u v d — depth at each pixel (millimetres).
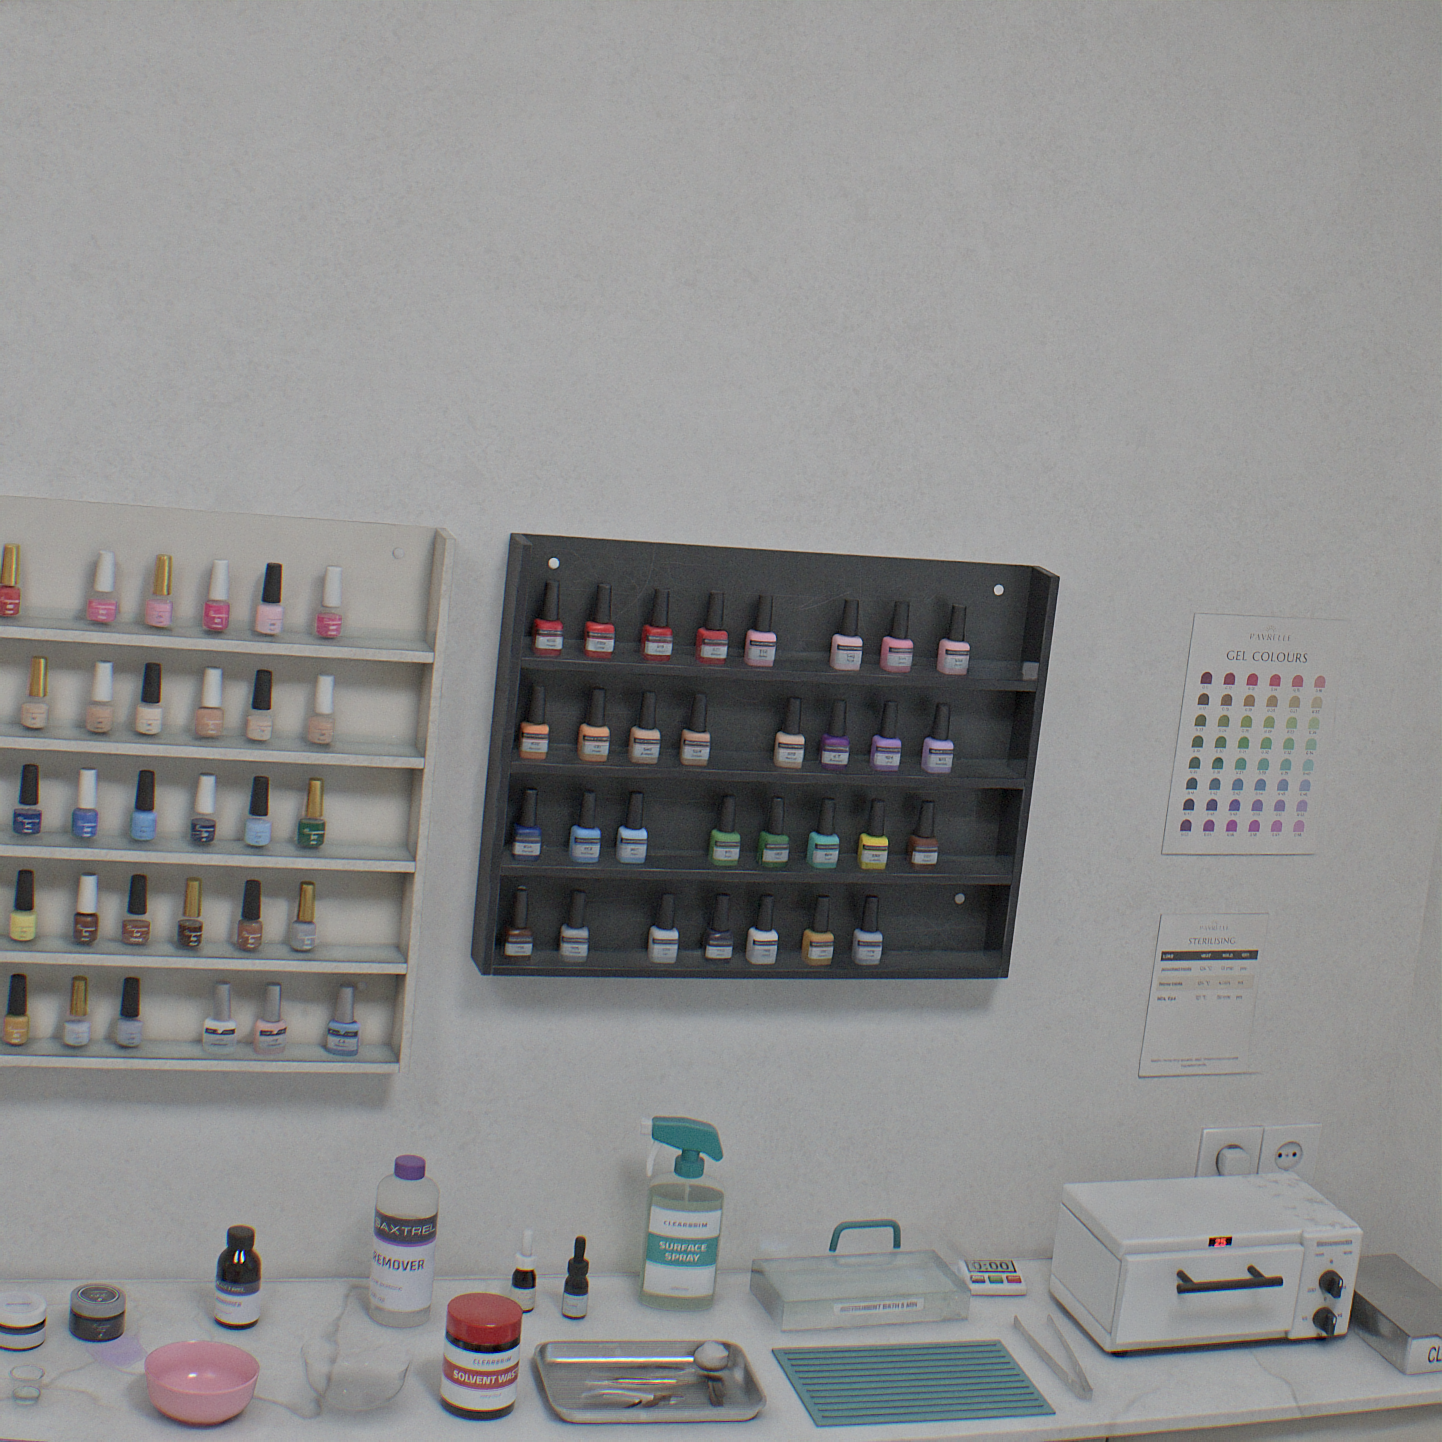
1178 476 3186
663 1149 3026
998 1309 3055
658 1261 2927
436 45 2791
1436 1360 3008
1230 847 3267
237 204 2728
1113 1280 2949
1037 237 3082
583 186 2870
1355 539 3290
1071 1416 2801
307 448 2784
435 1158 2920
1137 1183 3120
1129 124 3111
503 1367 2611
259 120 2727
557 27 2840
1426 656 3350
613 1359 2783
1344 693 3309
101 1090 2764
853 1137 3118
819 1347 2884
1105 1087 3242
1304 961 3332
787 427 2991
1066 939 3198
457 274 2827
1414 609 3335
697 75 2906
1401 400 3293
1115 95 3100
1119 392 3144
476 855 2903
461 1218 2939
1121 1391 2877
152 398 2715
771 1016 3060
